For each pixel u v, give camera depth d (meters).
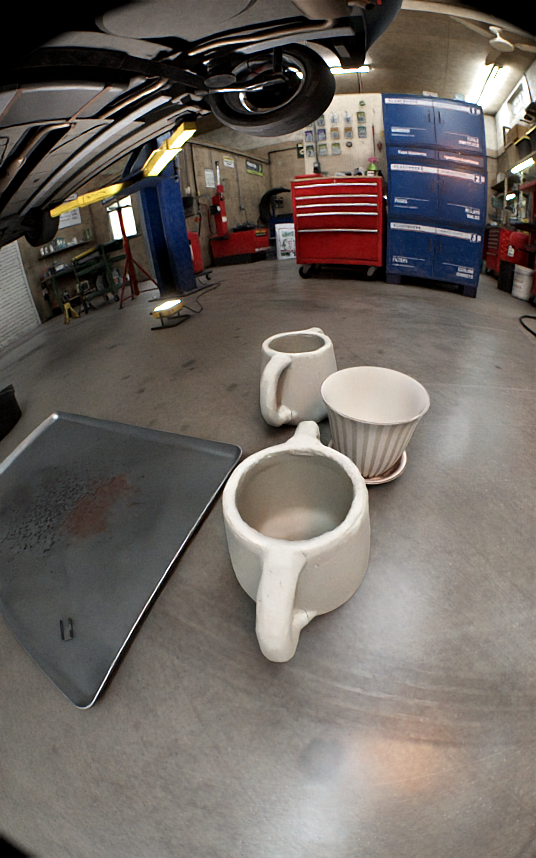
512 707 0.216
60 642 0.312
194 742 0.234
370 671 0.303
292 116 0.689
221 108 0.678
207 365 1.000
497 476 0.526
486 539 0.425
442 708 0.247
